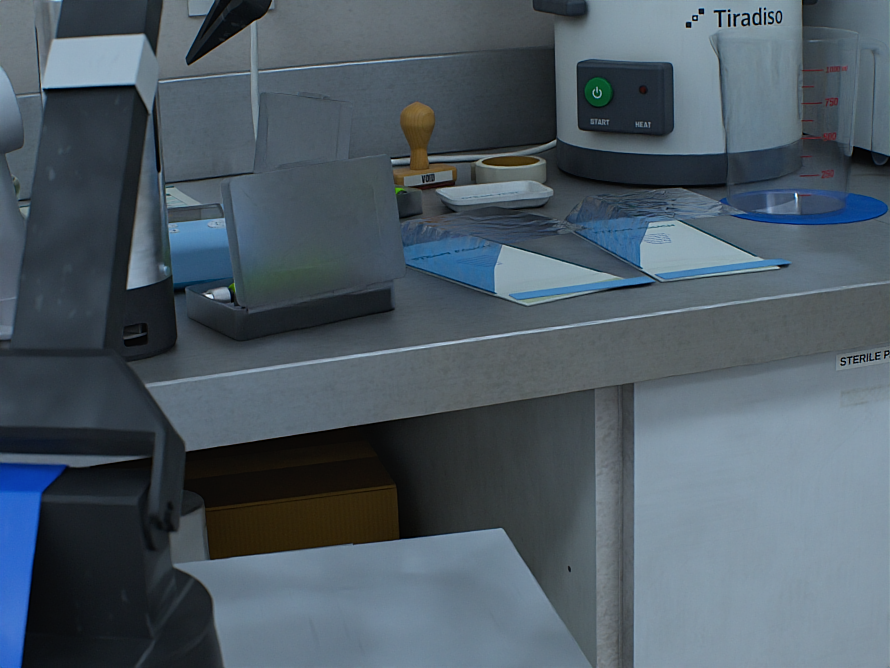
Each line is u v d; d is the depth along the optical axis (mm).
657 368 1066
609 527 1146
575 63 1468
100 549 617
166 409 953
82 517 614
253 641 806
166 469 623
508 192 1414
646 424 1111
